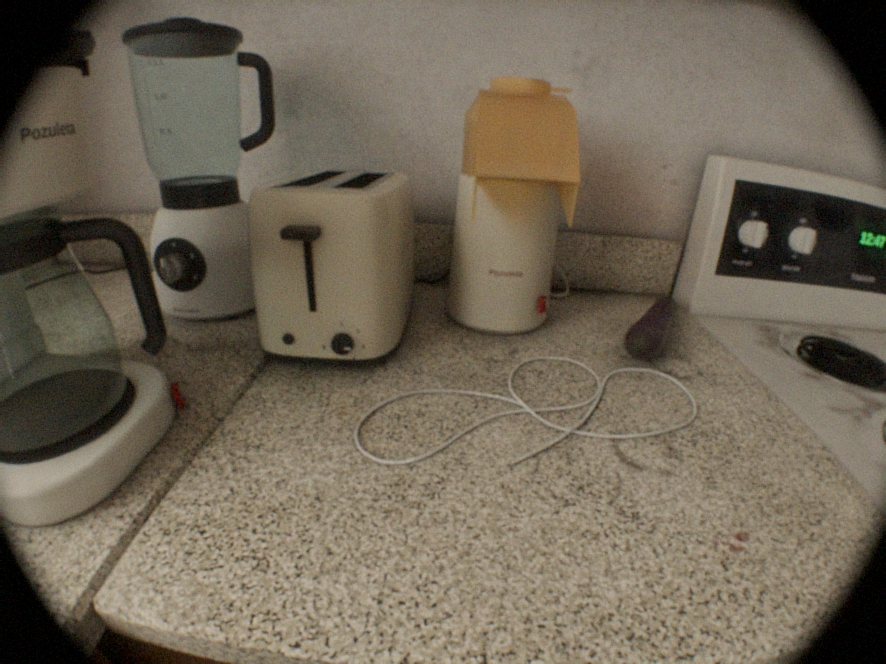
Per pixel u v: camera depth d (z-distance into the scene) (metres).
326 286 0.424
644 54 0.594
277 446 0.355
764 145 0.637
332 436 0.370
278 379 0.447
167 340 0.509
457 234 0.551
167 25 0.399
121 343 0.496
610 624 0.230
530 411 0.410
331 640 0.216
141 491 0.297
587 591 0.250
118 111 0.659
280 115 0.660
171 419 0.362
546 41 0.596
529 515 0.303
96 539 0.254
